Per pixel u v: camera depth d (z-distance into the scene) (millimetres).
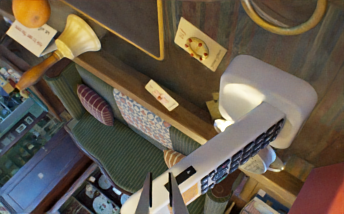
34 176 4173
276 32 260
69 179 4300
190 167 275
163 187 268
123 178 2623
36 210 4009
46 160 4288
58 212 4087
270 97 291
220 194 1825
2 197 4063
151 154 2678
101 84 2368
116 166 2687
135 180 2607
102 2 404
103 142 2800
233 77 305
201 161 278
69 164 4231
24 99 8249
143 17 369
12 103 8204
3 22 4807
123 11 388
